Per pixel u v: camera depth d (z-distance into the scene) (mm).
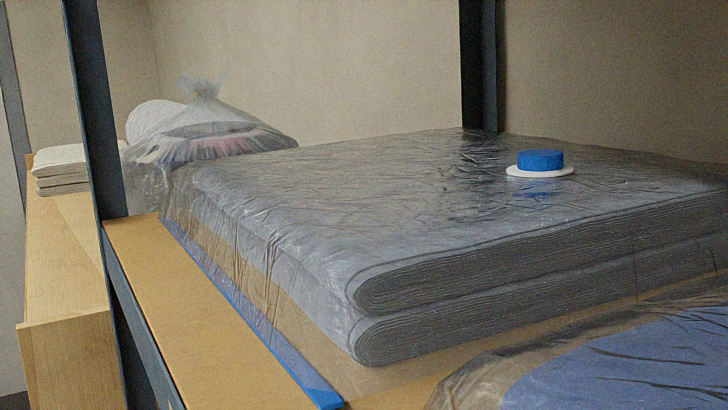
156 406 815
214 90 2373
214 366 383
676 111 671
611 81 741
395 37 1156
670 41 665
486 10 897
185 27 2635
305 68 1557
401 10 1124
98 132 730
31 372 785
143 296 501
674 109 673
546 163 510
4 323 3286
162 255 600
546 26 819
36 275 1121
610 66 739
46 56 3151
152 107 2114
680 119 669
